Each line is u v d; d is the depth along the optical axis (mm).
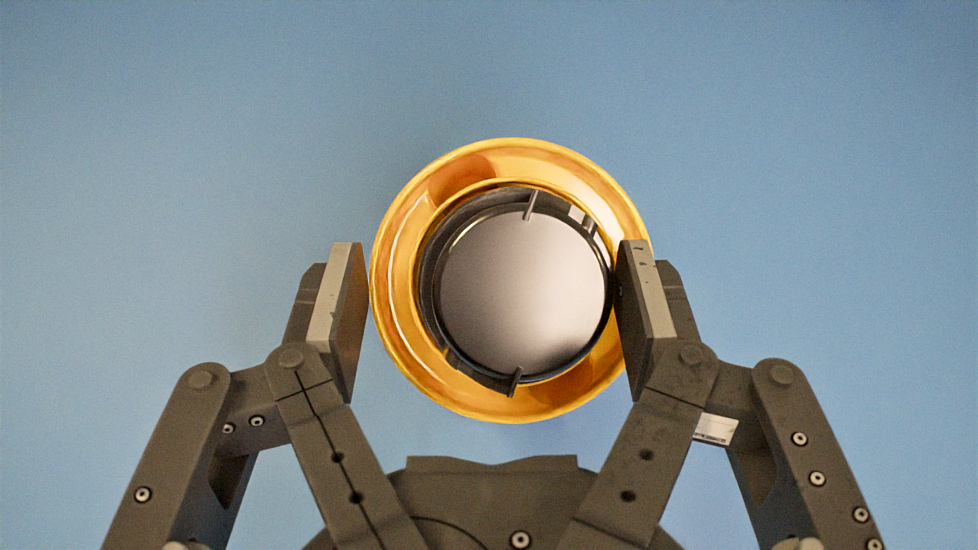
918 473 280
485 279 154
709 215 312
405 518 99
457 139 320
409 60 331
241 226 307
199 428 120
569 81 329
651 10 341
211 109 323
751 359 295
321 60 330
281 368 132
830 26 343
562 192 180
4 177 313
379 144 319
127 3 340
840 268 306
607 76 330
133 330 294
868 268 306
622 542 94
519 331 154
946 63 340
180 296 298
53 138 319
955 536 272
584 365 196
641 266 156
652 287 150
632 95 327
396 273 187
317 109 323
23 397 284
